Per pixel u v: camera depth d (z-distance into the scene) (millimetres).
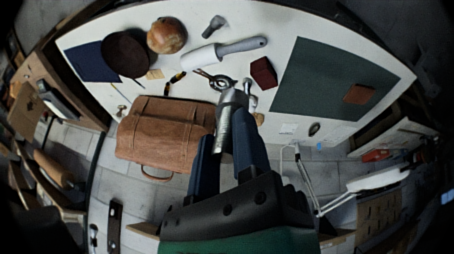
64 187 475
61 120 684
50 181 538
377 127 651
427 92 529
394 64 277
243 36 333
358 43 276
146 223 593
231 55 387
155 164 458
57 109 464
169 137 466
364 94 410
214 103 590
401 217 562
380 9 558
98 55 360
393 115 521
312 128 644
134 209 645
